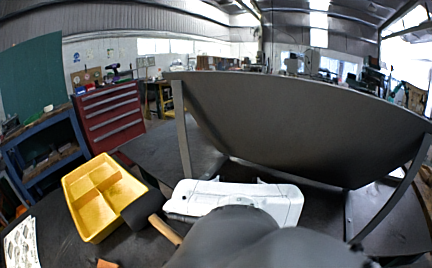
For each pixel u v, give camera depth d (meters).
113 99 1.203
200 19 5.974
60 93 0.960
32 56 0.500
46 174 0.666
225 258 0.052
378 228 0.157
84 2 1.791
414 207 0.123
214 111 0.267
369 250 0.126
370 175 0.187
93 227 0.221
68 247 0.146
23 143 0.587
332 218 0.234
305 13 5.593
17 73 0.382
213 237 0.083
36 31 0.978
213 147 0.527
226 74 0.173
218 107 0.249
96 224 0.231
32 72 0.566
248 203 0.174
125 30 3.243
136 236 0.235
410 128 0.071
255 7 5.878
